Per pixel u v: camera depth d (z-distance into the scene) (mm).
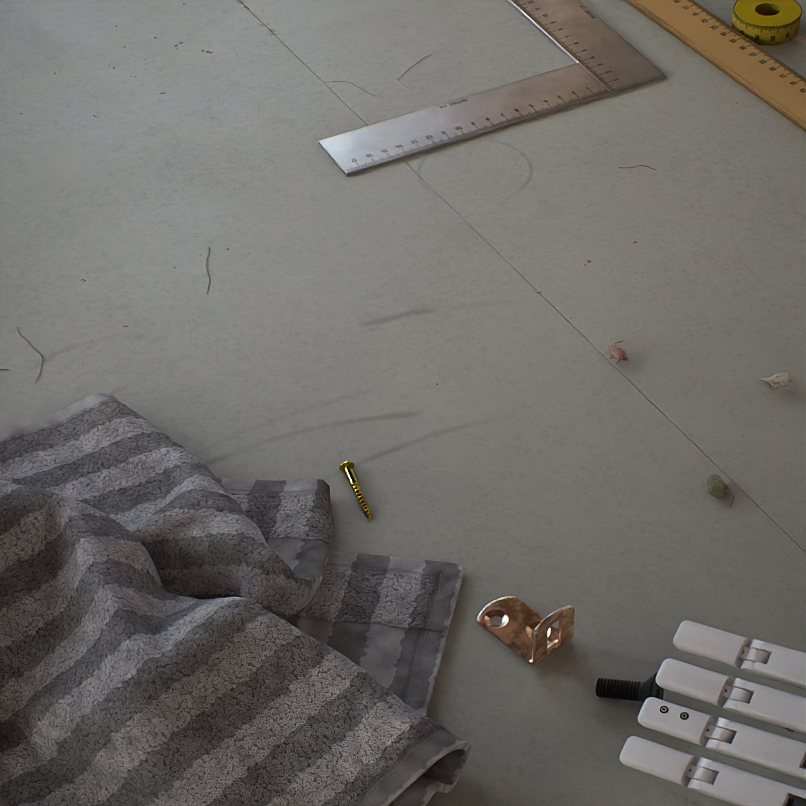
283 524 879
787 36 1168
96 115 1145
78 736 774
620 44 1173
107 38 1207
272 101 1148
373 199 1073
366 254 1038
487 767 789
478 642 837
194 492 859
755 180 1071
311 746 757
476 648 835
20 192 1092
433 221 1056
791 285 1004
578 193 1069
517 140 1108
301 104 1145
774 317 986
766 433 924
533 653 816
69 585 819
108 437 918
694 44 1164
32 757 797
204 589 843
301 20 1213
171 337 994
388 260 1033
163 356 984
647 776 782
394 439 932
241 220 1064
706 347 971
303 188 1084
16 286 1030
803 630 834
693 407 939
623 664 825
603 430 930
